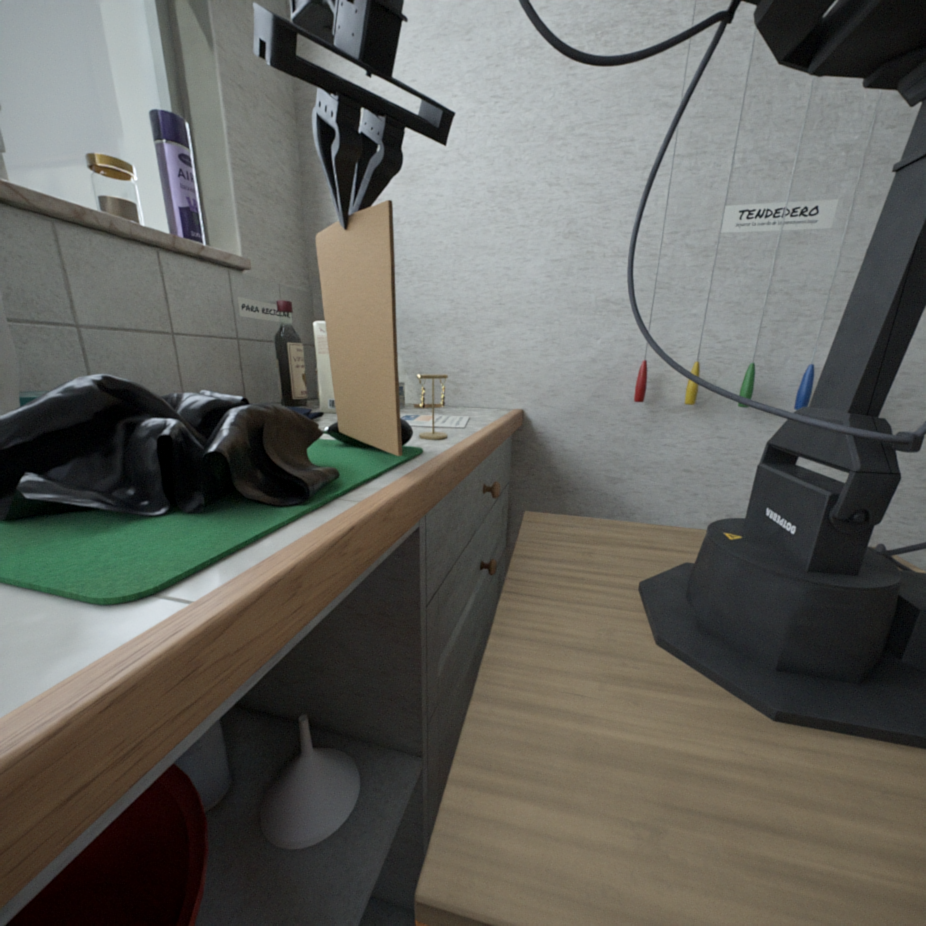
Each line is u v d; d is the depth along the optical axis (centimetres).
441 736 67.3
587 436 101.9
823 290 82.1
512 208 92.5
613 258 90.0
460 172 93.3
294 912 40.2
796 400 85.3
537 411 103.4
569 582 41.2
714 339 89.2
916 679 28.2
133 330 67.9
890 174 75.0
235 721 61.0
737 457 94.4
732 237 83.6
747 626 29.8
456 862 17.8
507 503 109.6
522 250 94.3
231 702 21.6
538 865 17.8
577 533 53.4
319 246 41.4
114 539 23.9
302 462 35.8
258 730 59.7
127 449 29.3
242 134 85.5
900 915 16.5
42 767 11.7
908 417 84.1
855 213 77.7
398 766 55.0
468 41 86.2
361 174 35.6
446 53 87.8
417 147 94.2
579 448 103.2
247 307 90.0
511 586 40.2
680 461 97.8
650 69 79.8
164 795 39.3
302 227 105.5
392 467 42.9
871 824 19.8
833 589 26.5
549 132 86.8
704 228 84.4
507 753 22.9
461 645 72.9
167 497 27.4
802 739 24.3
